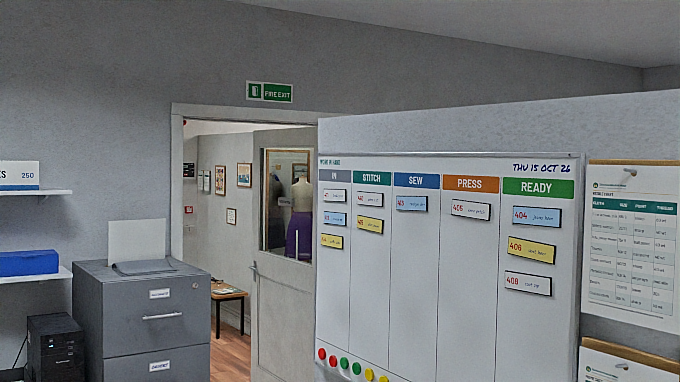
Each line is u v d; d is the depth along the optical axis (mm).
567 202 1030
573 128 1044
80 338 2694
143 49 3275
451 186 1253
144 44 3276
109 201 3223
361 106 4046
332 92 3921
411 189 1354
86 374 2885
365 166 1491
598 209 954
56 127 3068
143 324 2707
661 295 875
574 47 4753
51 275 2859
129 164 3268
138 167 3294
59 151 3081
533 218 1082
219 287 6811
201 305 2846
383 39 4112
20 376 2903
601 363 954
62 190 2865
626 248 917
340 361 1578
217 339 6447
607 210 942
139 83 3273
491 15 3757
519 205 1112
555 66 5058
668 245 866
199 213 7774
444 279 1274
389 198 1418
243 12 3567
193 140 7759
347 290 1562
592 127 1015
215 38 3485
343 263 1575
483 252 1185
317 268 1678
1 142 2942
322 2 3515
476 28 4133
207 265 7585
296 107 3787
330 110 3920
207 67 3469
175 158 3383
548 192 1061
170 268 2931
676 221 856
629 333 968
